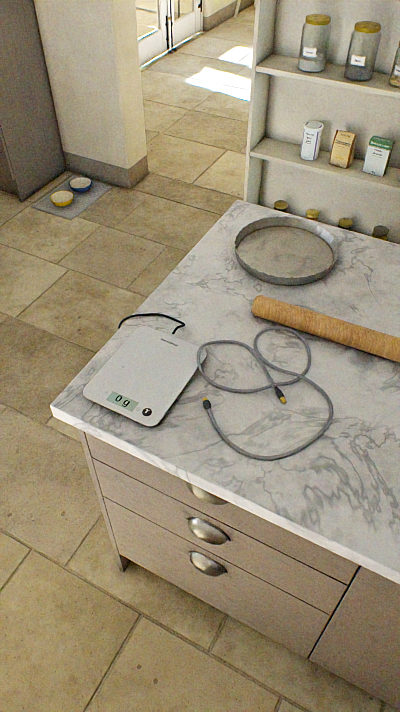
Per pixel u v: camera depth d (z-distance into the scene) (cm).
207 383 106.6
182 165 350.6
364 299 123.5
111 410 102.2
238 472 93.0
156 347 110.9
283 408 102.3
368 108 233.0
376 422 100.0
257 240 139.0
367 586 97.7
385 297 123.9
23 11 273.7
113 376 105.6
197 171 345.1
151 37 466.7
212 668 152.9
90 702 147.6
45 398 219.7
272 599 124.7
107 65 281.6
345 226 261.9
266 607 130.0
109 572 171.6
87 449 118.9
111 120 303.9
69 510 186.2
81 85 298.0
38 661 154.2
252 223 140.2
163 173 343.6
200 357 109.0
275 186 280.9
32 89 297.3
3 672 152.3
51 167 332.9
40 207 316.6
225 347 113.3
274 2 220.6
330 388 105.6
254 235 140.6
